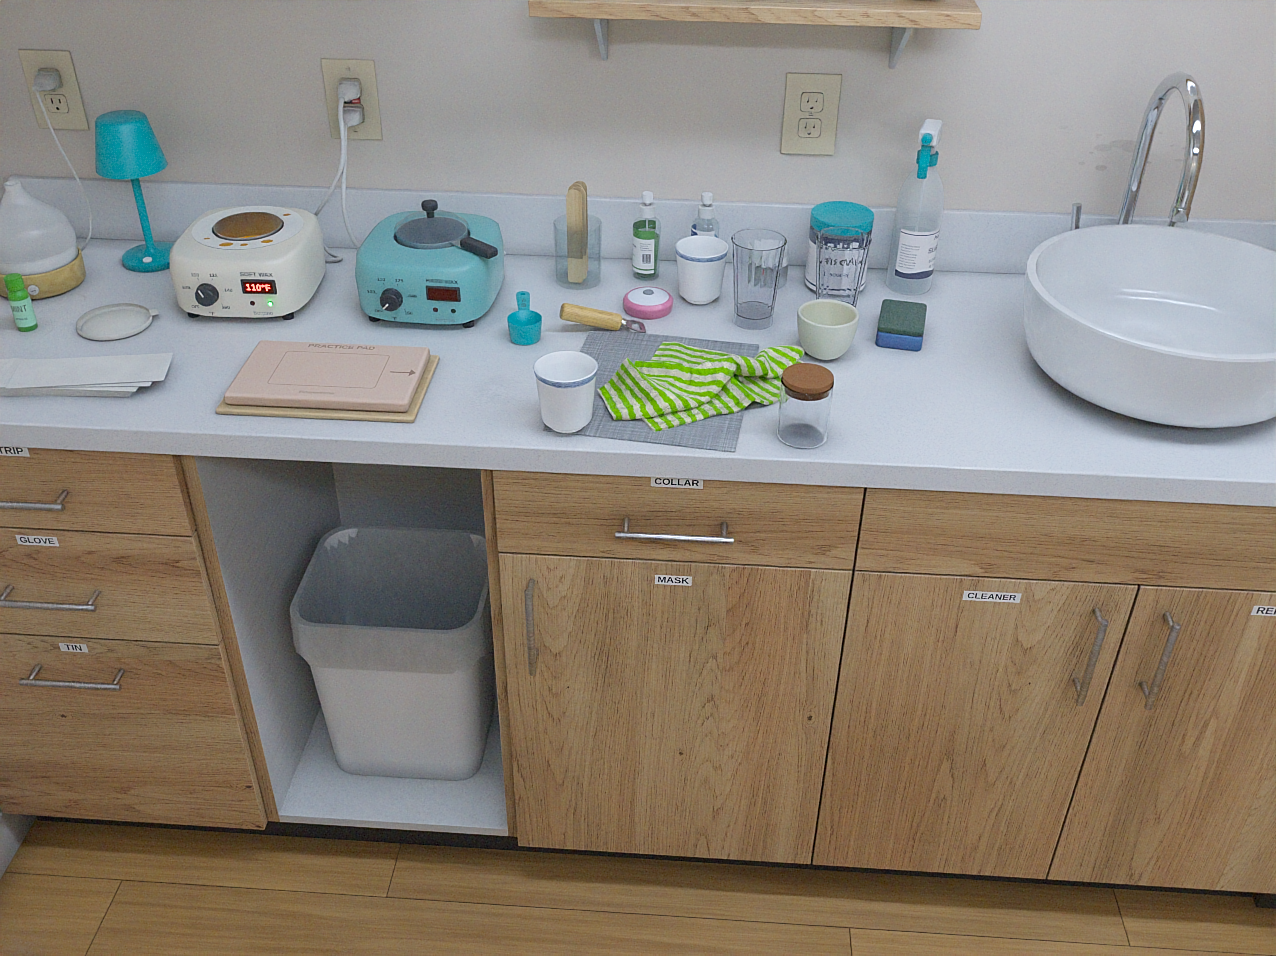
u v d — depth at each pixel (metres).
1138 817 1.880
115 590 1.758
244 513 1.829
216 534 1.725
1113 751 1.803
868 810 1.913
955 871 1.981
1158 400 1.517
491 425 1.581
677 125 1.882
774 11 1.632
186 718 1.901
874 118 1.855
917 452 1.539
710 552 1.643
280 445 1.565
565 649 1.762
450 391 1.650
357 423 1.582
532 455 1.547
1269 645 1.668
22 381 1.626
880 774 1.865
